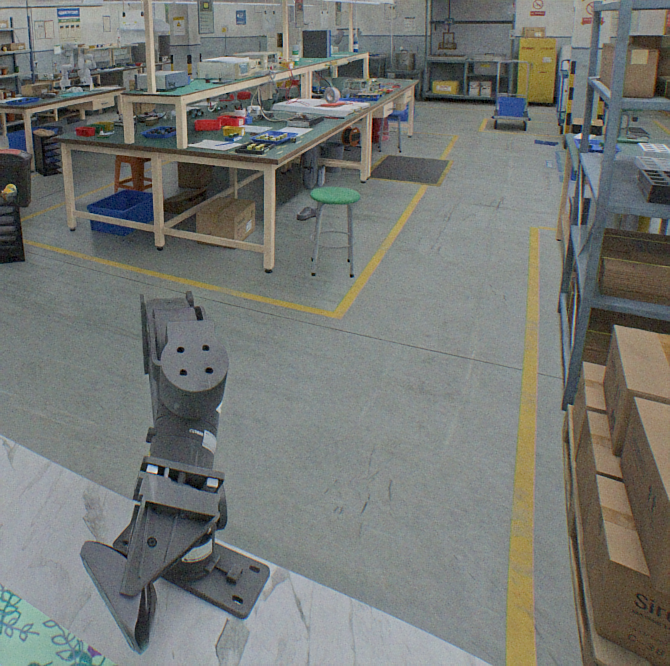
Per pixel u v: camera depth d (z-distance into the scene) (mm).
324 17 7462
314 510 1742
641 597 1116
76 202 5282
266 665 530
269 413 2259
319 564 1540
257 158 3430
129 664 539
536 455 1859
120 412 2327
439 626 1329
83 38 10981
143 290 3456
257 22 12586
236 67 4377
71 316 3174
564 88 9012
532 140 6754
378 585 1454
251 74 4565
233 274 3607
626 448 1334
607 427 1512
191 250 4034
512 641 1282
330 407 2260
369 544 1589
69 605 608
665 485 1067
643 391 1344
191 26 9284
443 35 10172
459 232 4006
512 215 4255
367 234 4111
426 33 9963
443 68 10528
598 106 5919
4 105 6449
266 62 4895
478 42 10015
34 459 857
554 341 2538
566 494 1665
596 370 1771
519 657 1249
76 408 2364
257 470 1947
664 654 1116
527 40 9130
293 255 3837
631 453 1289
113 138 4222
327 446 2035
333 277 3462
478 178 5300
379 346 2671
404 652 531
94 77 11346
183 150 3725
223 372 490
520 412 2087
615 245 2142
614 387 1515
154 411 730
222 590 608
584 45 5890
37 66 10074
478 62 9540
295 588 612
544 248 3597
